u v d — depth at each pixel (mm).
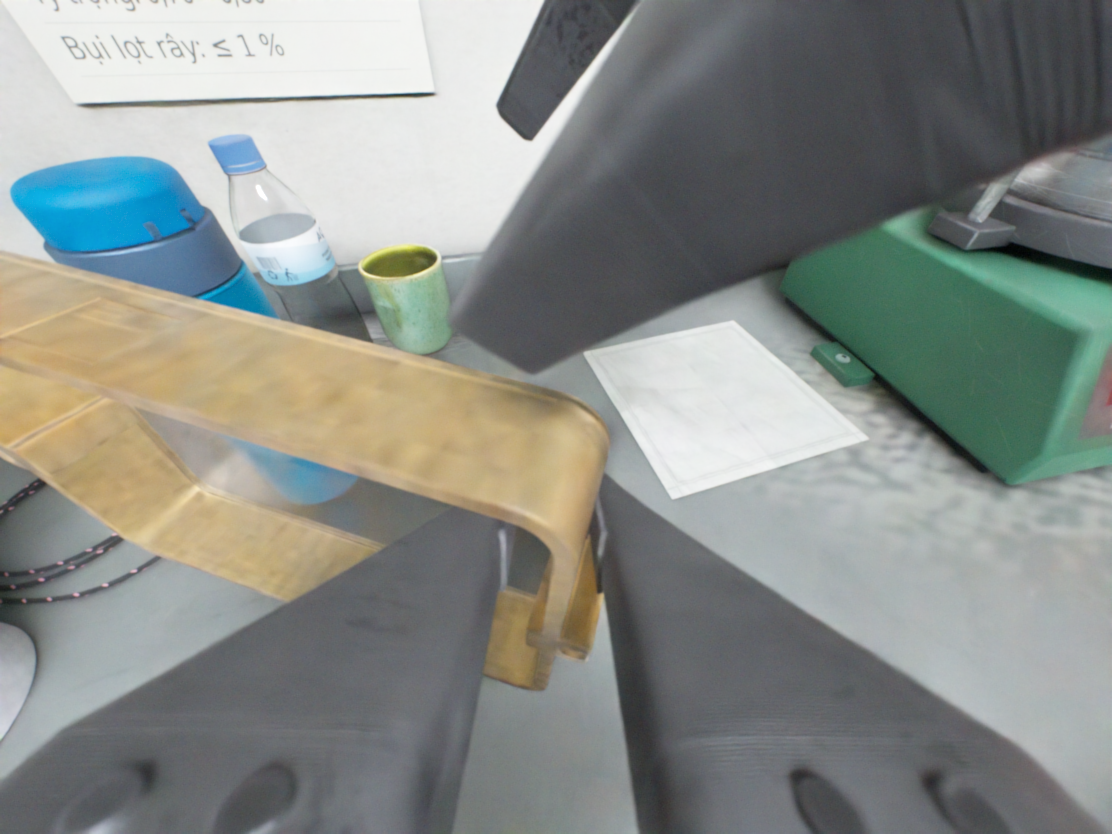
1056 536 298
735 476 332
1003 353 301
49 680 234
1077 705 226
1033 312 281
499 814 196
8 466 341
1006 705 226
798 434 364
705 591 54
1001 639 250
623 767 208
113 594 268
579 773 206
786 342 465
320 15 327
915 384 368
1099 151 286
